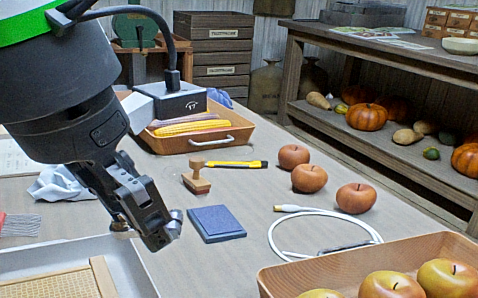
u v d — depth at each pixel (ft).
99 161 1.018
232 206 2.634
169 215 1.101
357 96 10.472
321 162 3.303
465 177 7.218
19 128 0.940
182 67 10.644
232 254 2.195
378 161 8.431
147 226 1.089
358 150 8.883
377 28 9.159
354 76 11.304
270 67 11.596
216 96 4.428
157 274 2.027
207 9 11.145
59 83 0.849
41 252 1.997
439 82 9.532
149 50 9.326
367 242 2.072
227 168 3.127
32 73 0.817
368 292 1.731
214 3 11.141
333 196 2.812
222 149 3.446
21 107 0.850
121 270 2.023
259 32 11.999
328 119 9.708
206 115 3.816
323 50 12.826
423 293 1.723
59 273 1.857
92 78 0.893
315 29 9.069
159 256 2.152
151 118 1.142
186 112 1.167
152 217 1.107
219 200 2.694
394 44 7.465
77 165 1.153
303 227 2.456
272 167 3.178
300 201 2.731
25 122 0.923
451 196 7.094
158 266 2.081
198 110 1.187
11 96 0.833
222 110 3.920
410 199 7.856
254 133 3.813
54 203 2.570
